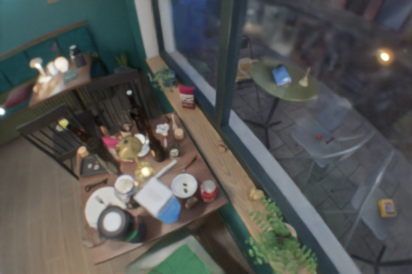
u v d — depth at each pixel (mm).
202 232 1288
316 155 1198
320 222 761
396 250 1083
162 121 974
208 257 812
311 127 1366
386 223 863
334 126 2005
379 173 753
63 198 1373
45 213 1266
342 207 1387
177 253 819
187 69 1531
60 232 1187
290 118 2054
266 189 803
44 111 1759
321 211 1256
